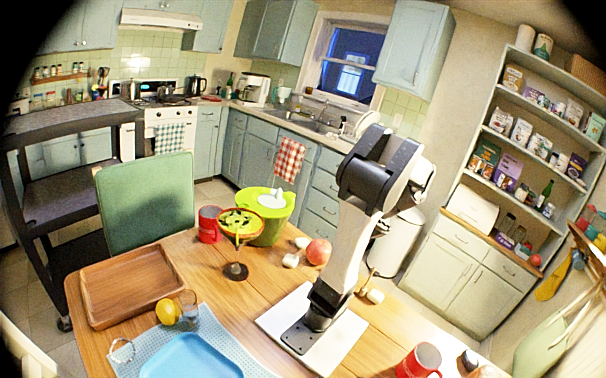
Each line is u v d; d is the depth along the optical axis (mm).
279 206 782
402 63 1421
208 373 416
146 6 1172
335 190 1704
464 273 1559
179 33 1765
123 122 751
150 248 611
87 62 1229
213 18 1704
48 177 825
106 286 470
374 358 555
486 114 1300
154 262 595
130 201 740
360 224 392
